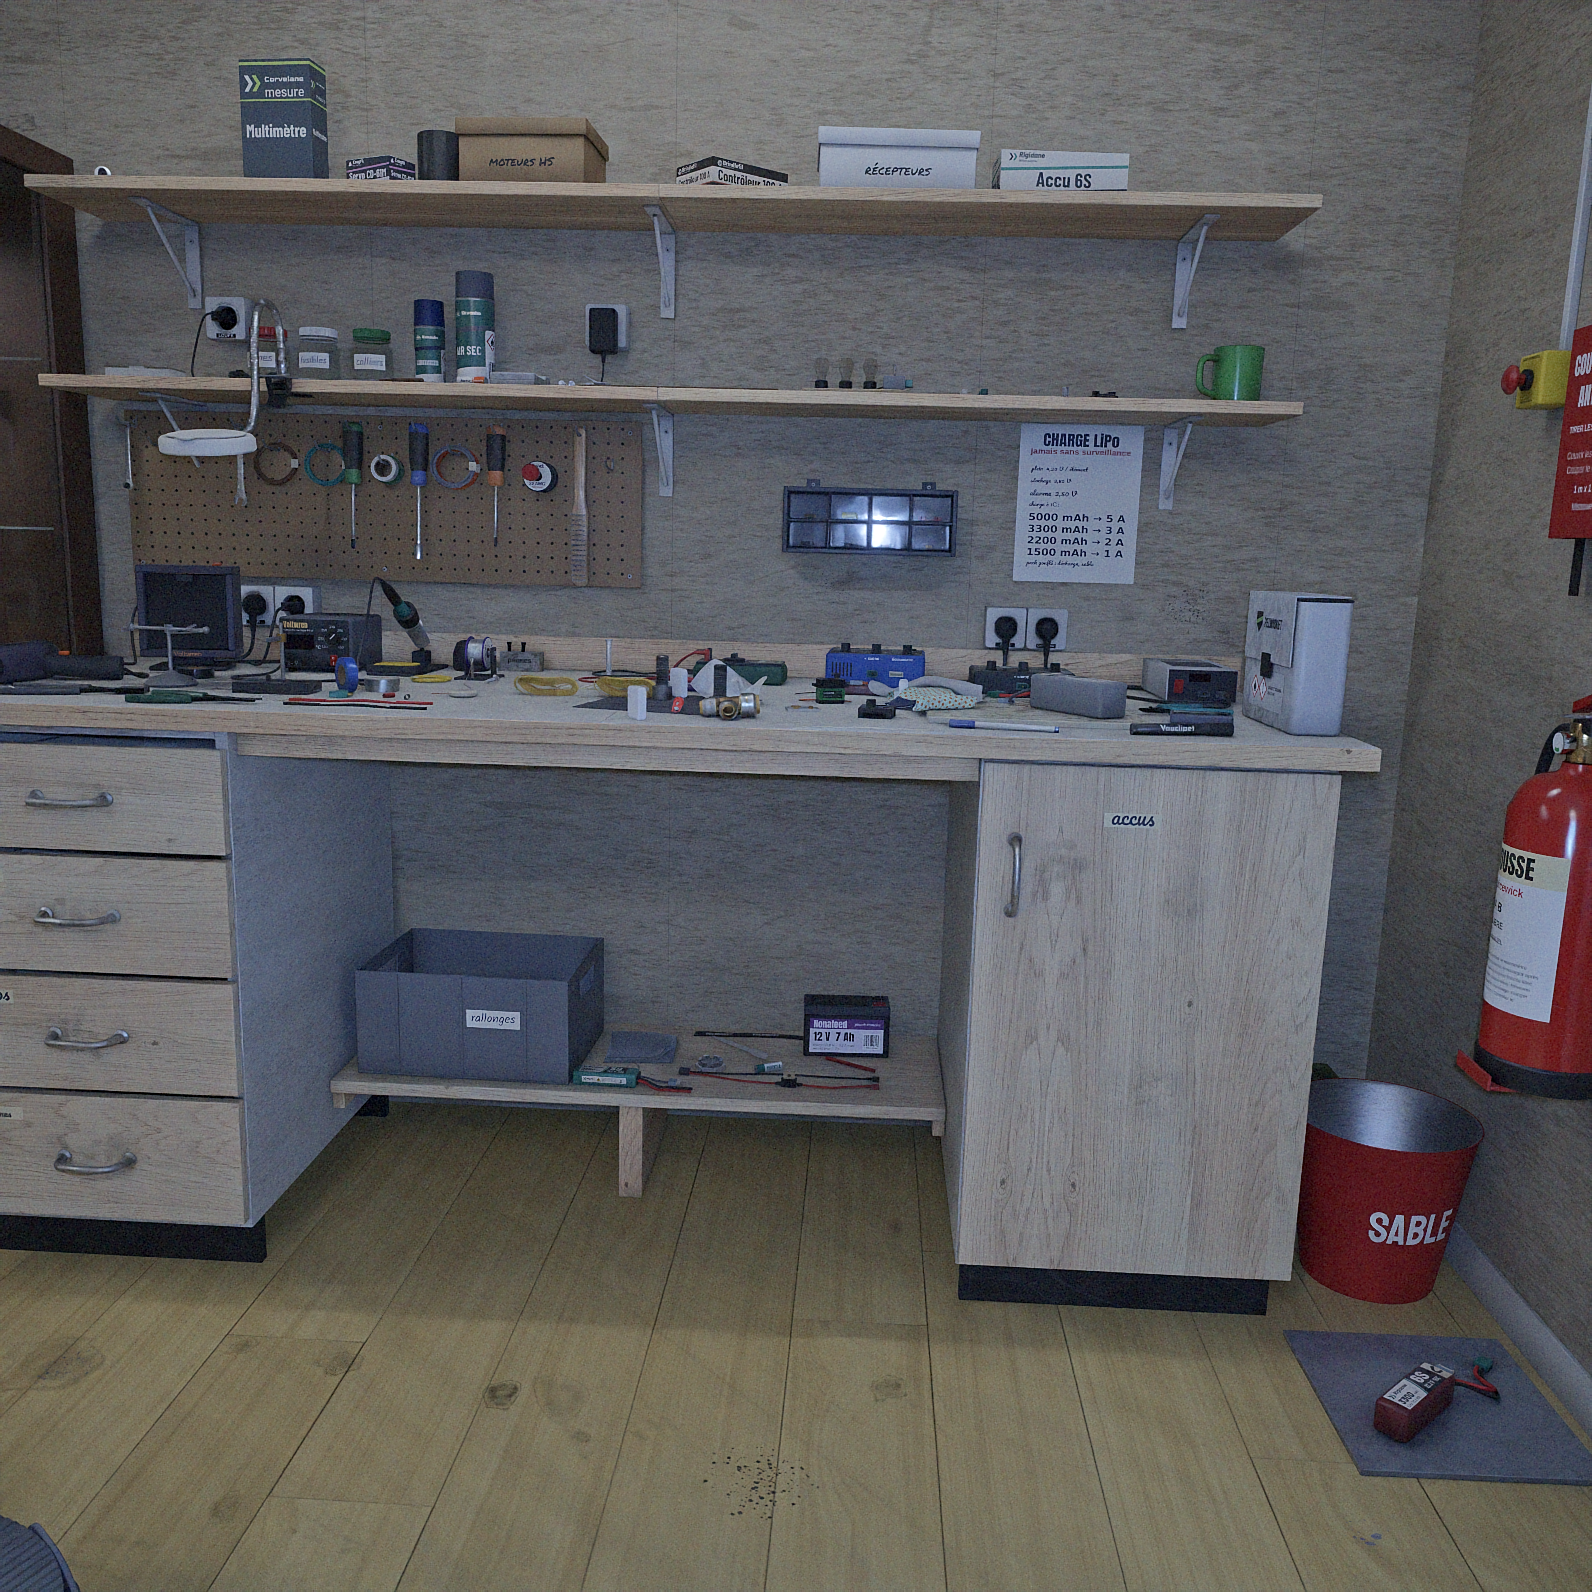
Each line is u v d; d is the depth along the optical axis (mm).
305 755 1887
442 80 2319
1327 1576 1488
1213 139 2274
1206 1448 1695
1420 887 2337
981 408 2149
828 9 2268
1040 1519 1564
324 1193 2284
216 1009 1915
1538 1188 1901
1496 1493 1628
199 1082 1937
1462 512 2224
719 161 2126
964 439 2383
